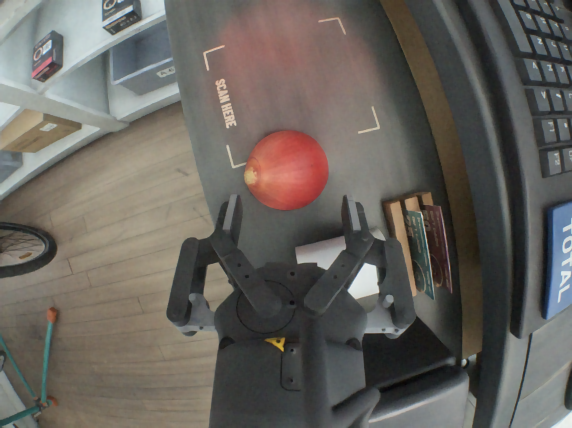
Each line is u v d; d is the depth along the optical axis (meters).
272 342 0.101
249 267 0.149
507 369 0.166
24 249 1.116
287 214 0.280
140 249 1.080
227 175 0.278
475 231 0.274
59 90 0.628
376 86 0.264
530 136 0.130
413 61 0.259
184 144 1.032
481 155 0.167
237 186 0.279
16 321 1.179
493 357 0.184
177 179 1.046
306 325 0.054
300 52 0.263
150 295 1.098
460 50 0.147
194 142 0.276
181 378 1.137
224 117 0.273
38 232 1.059
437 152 0.269
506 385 0.167
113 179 1.056
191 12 0.261
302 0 0.256
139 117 1.022
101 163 1.051
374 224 0.278
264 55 0.265
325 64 0.264
